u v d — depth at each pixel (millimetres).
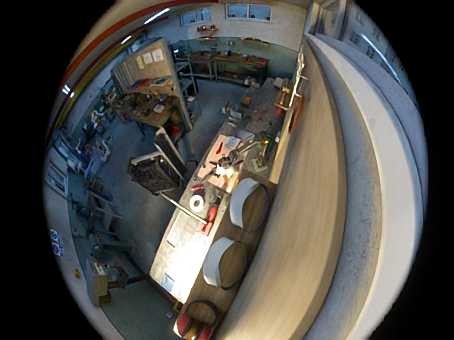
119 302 494
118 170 2293
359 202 73
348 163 107
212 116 2807
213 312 259
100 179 2172
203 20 2018
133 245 1650
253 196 443
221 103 3002
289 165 364
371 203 56
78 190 1105
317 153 173
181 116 2221
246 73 3357
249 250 373
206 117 2799
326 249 79
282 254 169
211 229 1022
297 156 299
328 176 121
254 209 425
